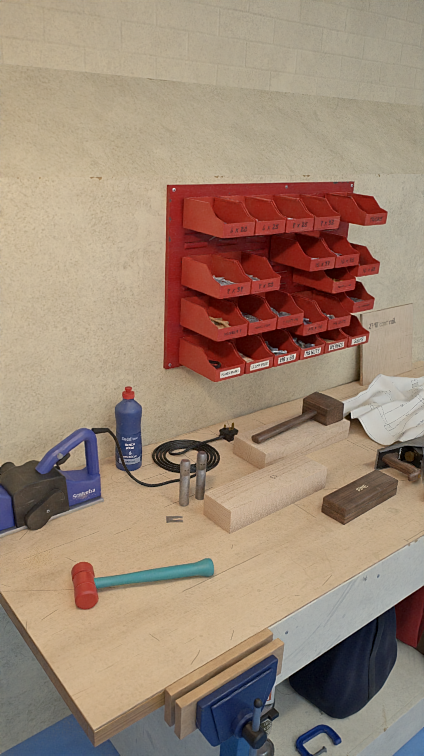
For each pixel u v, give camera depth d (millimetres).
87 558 1342
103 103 1622
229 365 1758
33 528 1417
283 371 2108
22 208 1375
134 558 1349
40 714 1924
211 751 1410
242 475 1692
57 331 1528
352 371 2358
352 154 2073
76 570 1245
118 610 1203
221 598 1247
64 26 1591
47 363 1539
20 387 1515
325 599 1286
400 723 1875
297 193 1856
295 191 1849
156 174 1561
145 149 1596
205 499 1491
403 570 1476
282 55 2044
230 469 1719
